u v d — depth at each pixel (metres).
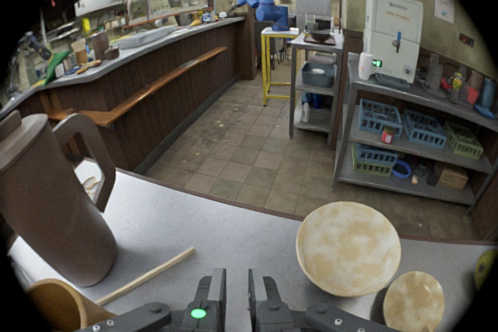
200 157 1.948
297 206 1.506
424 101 0.972
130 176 0.405
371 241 0.251
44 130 0.159
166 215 0.334
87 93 1.292
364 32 1.252
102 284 0.235
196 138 2.175
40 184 0.151
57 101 1.506
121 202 0.354
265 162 1.864
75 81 1.062
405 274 0.212
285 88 3.029
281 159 1.885
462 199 1.203
